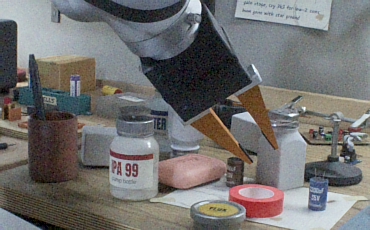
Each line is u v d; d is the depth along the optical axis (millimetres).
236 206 767
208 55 660
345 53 1255
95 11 613
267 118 751
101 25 1552
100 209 808
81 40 1591
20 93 1359
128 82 1535
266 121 754
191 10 629
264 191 841
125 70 1534
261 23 1338
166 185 906
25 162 1000
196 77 673
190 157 933
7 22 1411
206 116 729
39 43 1665
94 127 985
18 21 1694
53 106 1215
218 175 922
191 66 664
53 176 892
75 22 1593
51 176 892
